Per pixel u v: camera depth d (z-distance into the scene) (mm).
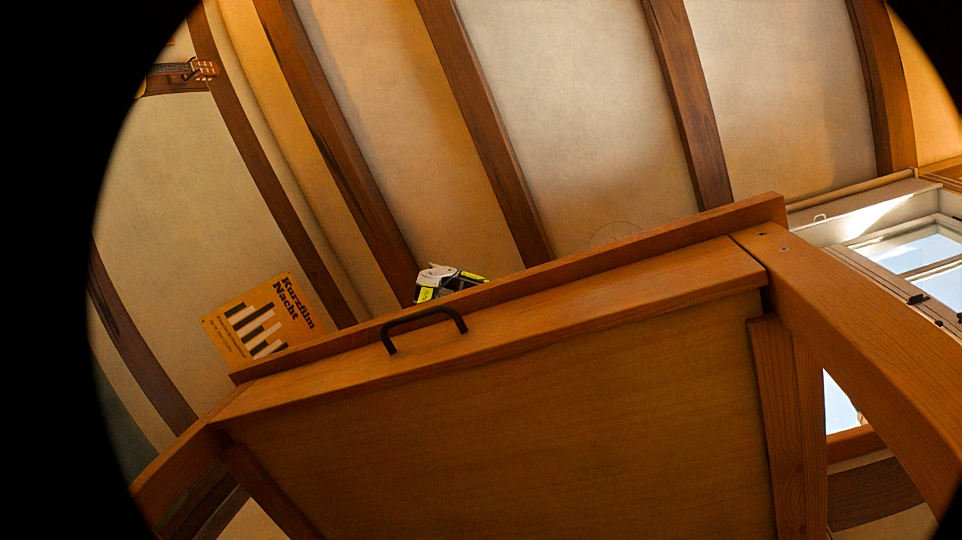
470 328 504
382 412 510
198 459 527
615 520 547
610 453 494
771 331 387
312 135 1952
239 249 1734
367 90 1963
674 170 1966
